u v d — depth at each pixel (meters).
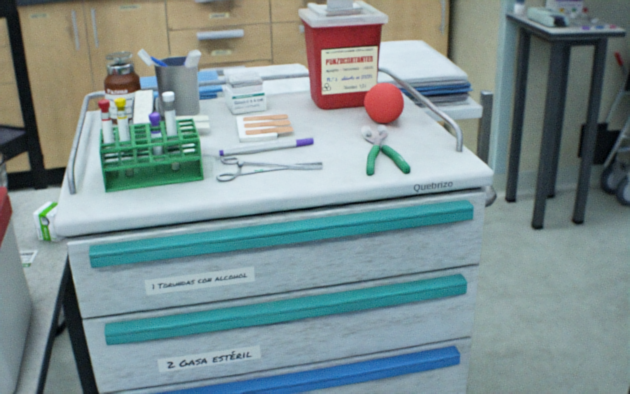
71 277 1.403
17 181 3.250
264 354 0.977
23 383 0.854
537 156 3.043
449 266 0.985
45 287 1.060
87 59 3.014
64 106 3.080
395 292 0.954
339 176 0.930
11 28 1.804
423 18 3.224
